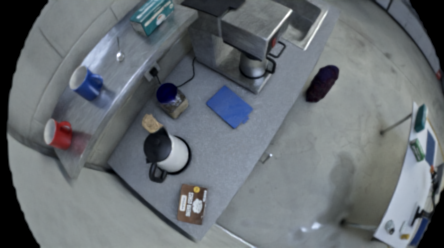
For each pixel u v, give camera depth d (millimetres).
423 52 2129
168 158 779
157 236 700
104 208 585
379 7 2516
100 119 522
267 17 664
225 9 670
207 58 1008
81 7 381
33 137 428
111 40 603
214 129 1012
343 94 2008
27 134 388
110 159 991
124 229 562
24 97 317
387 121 1904
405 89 2009
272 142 1908
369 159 1809
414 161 1053
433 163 1004
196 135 1008
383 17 2422
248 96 1049
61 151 502
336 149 1860
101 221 490
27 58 253
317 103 1990
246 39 694
